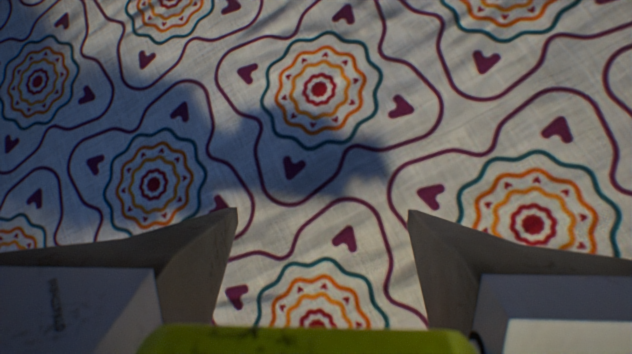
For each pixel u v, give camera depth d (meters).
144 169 0.234
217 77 0.234
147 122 0.240
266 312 0.199
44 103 0.264
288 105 0.219
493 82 0.193
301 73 0.221
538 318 0.057
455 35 0.203
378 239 0.192
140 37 0.254
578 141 0.179
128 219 0.230
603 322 0.056
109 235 0.231
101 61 0.259
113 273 0.067
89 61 0.261
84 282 0.065
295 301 0.196
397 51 0.209
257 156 0.217
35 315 0.058
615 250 0.167
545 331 0.057
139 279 0.066
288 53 0.225
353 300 0.189
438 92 0.199
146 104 0.243
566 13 0.191
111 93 0.251
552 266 0.073
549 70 0.188
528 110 0.187
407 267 0.186
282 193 0.209
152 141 0.236
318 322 0.191
